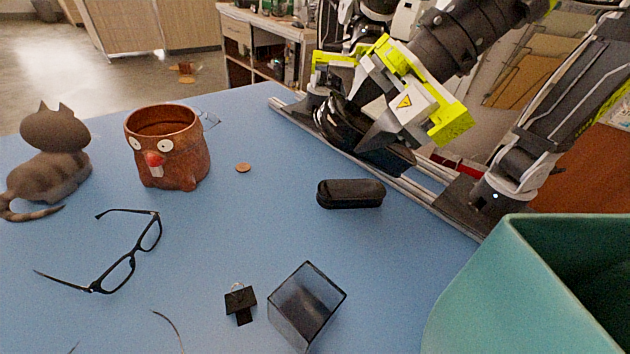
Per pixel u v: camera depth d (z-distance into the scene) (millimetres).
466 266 222
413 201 595
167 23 3473
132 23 3214
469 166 1811
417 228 532
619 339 251
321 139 747
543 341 155
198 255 429
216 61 3777
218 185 561
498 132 1814
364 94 307
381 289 420
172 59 3627
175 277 396
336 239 487
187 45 3802
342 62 369
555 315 147
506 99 1564
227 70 2492
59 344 316
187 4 3522
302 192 575
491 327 194
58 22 4354
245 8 2065
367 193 549
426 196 568
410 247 493
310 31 1684
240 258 434
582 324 134
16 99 2357
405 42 6387
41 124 442
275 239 471
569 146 395
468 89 1576
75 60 3201
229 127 749
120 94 2661
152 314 354
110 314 348
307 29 1722
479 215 510
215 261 424
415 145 235
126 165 576
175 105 528
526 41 1319
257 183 580
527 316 165
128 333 334
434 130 201
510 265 176
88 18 2981
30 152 572
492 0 199
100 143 624
